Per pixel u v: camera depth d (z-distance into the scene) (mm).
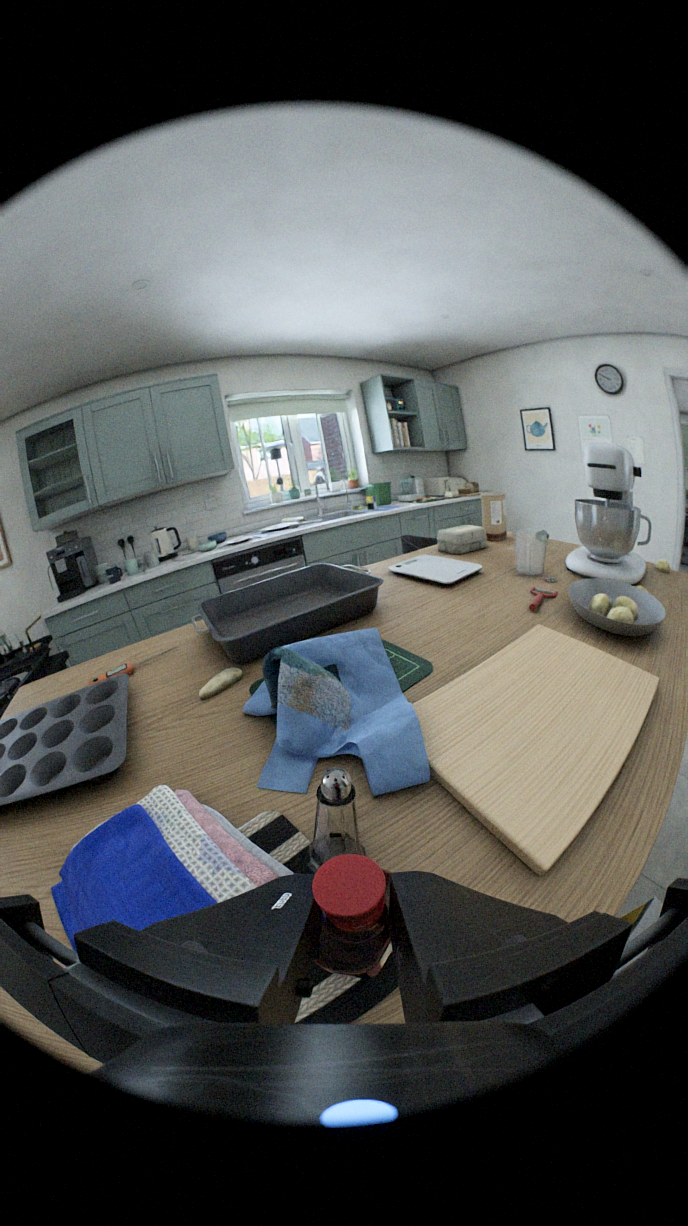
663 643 303
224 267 796
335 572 780
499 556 849
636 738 203
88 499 1560
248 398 2213
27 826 223
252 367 1993
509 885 145
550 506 2220
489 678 357
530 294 866
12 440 1335
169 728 405
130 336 1142
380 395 2274
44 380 1114
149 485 1720
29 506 1370
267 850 223
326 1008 86
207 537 2095
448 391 2496
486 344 1812
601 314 713
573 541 2119
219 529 2310
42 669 933
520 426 2147
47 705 435
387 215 486
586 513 542
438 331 1688
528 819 179
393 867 193
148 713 443
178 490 2080
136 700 481
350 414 2589
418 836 214
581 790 178
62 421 1304
